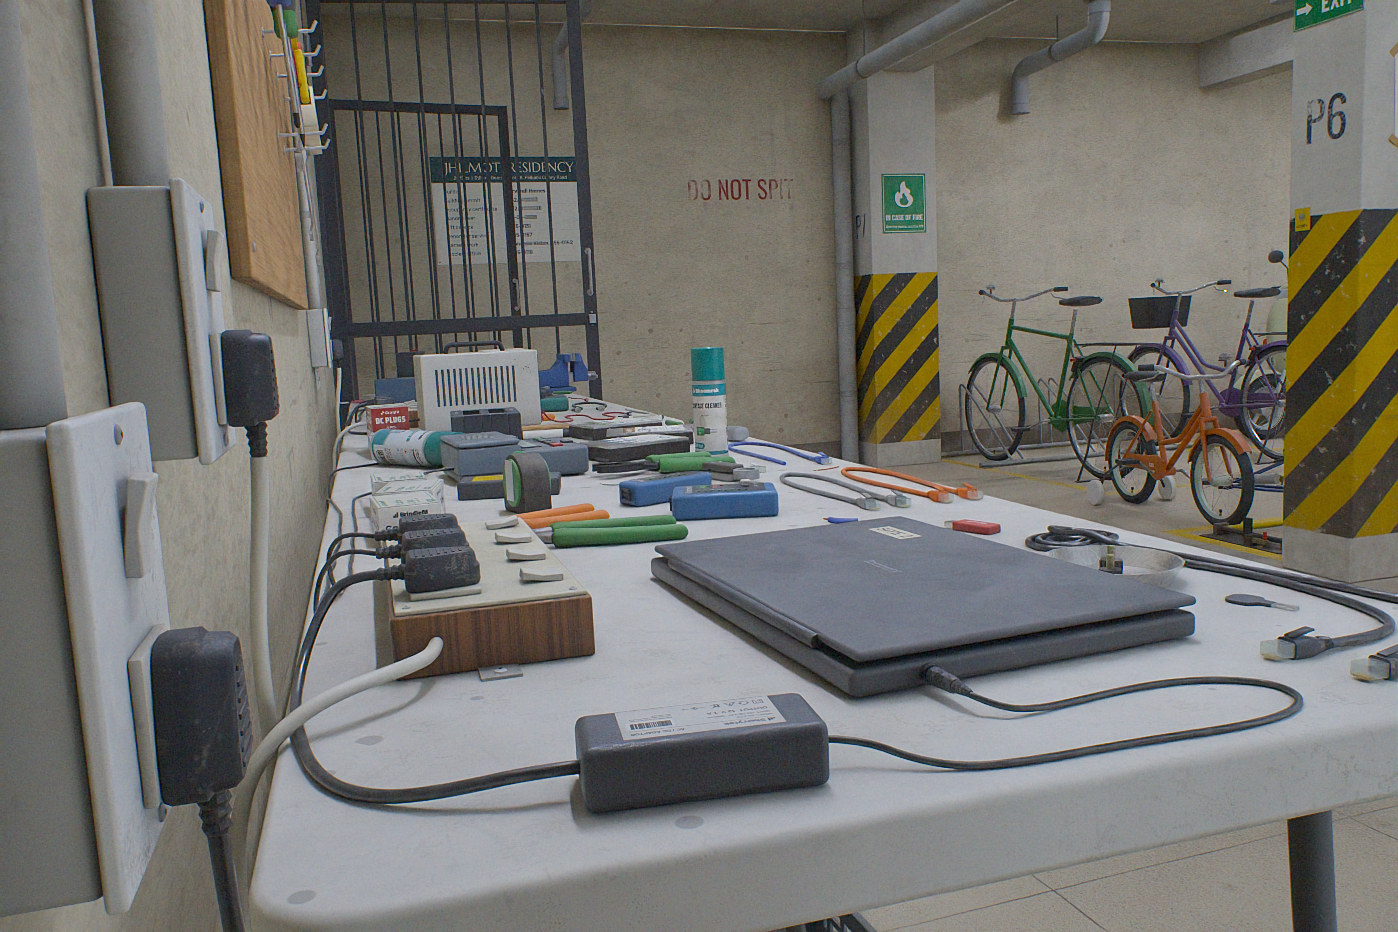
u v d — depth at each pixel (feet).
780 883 1.411
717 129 21.695
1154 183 24.765
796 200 22.337
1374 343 11.459
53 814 0.894
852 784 1.542
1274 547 13.535
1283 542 12.530
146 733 0.983
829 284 22.749
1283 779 1.638
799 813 1.459
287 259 4.903
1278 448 22.503
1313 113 11.662
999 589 2.236
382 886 1.317
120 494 1.006
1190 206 25.113
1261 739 1.636
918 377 22.527
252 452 1.756
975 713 1.792
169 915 1.674
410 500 3.563
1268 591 2.451
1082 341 24.675
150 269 1.562
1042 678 1.946
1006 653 1.966
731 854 1.388
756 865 1.398
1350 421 11.539
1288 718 1.706
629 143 21.219
